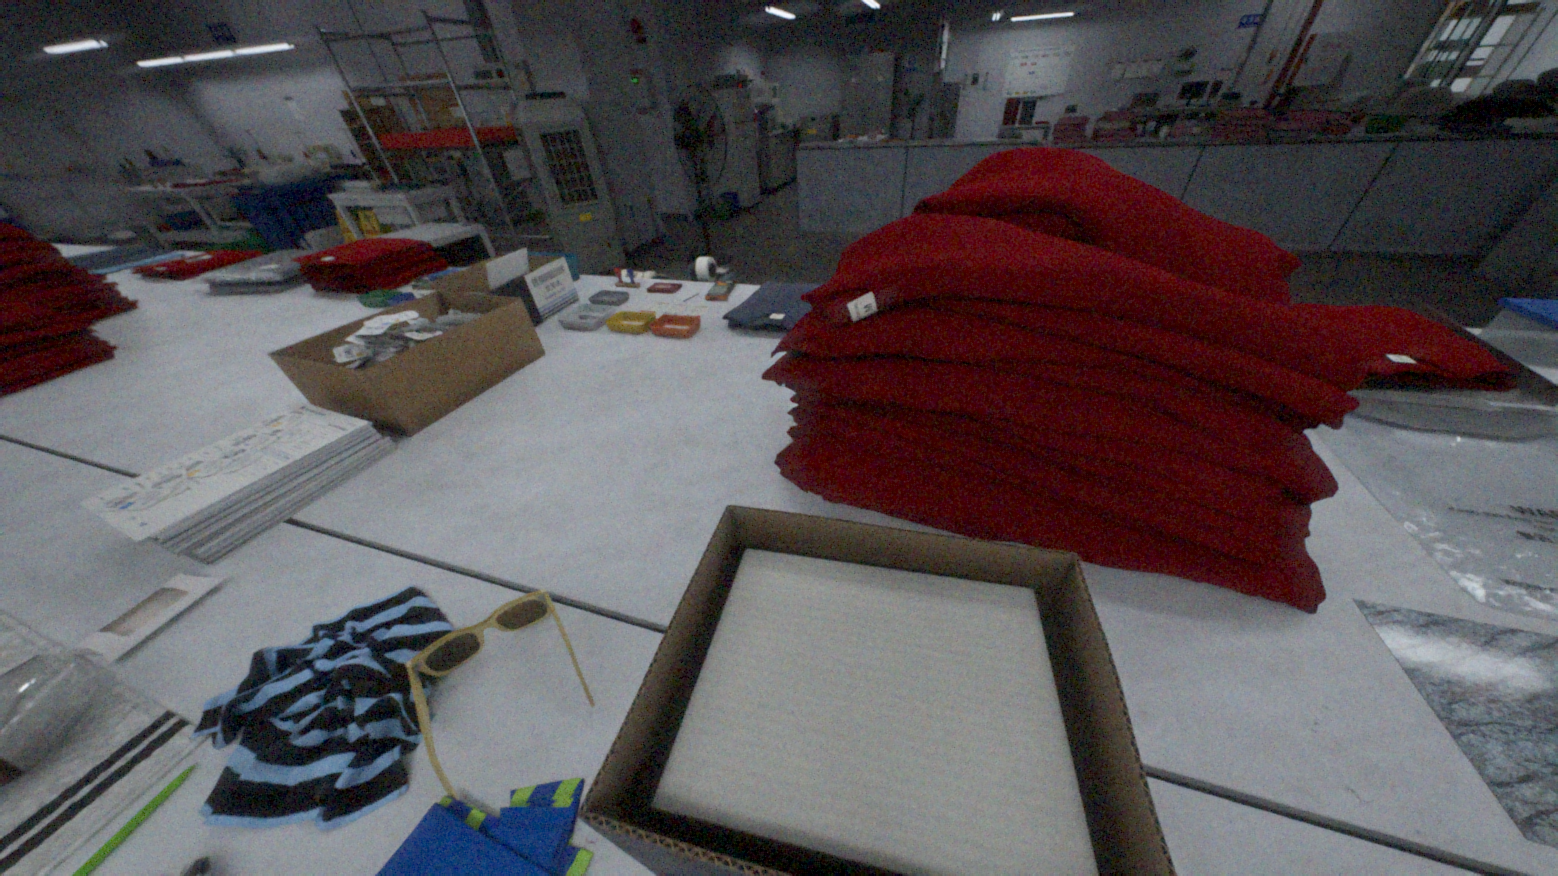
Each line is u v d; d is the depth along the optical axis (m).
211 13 6.734
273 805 0.427
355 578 0.638
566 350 1.193
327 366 0.844
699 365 1.091
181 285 1.858
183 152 7.956
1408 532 0.613
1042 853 0.233
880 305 0.536
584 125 3.717
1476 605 0.529
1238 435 0.501
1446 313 3.098
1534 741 0.422
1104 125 4.016
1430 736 0.430
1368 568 0.574
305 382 0.914
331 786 0.428
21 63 6.491
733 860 0.214
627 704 0.488
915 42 7.384
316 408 0.866
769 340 1.181
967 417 0.612
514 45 5.774
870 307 0.538
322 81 6.877
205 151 8.185
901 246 0.584
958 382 0.549
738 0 6.869
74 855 0.409
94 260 2.157
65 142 6.899
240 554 0.684
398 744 0.466
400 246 1.694
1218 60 9.490
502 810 0.409
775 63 8.103
